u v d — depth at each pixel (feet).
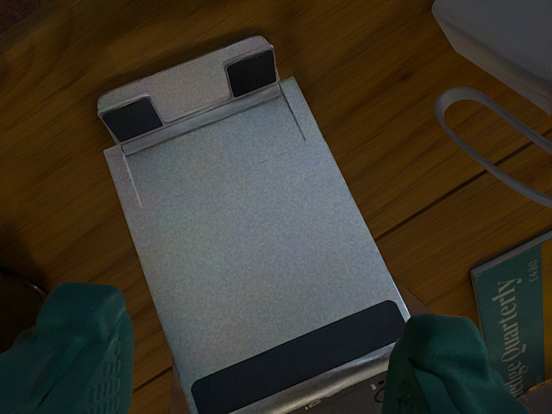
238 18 0.587
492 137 0.797
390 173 0.780
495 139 0.801
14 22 2.809
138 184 0.527
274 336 0.465
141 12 0.555
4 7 2.756
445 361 0.349
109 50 0.568
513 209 0.906
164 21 0.567
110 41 0.563
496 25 0.557
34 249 0.684
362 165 0.757
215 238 0.496
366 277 0.476
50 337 0.346
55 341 0.345
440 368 0.349
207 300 0.479
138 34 0.567
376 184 0.785
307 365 0.453
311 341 0.459
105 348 0.342
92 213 0.677
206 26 0.582
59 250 0.695
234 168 0.516
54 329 0.345
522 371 1.216
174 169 0.529
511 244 0.960
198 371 0.460
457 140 0.582
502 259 0.960
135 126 0.507
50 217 0.663
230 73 0.490
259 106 0.544
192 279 0.485
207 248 0.493
